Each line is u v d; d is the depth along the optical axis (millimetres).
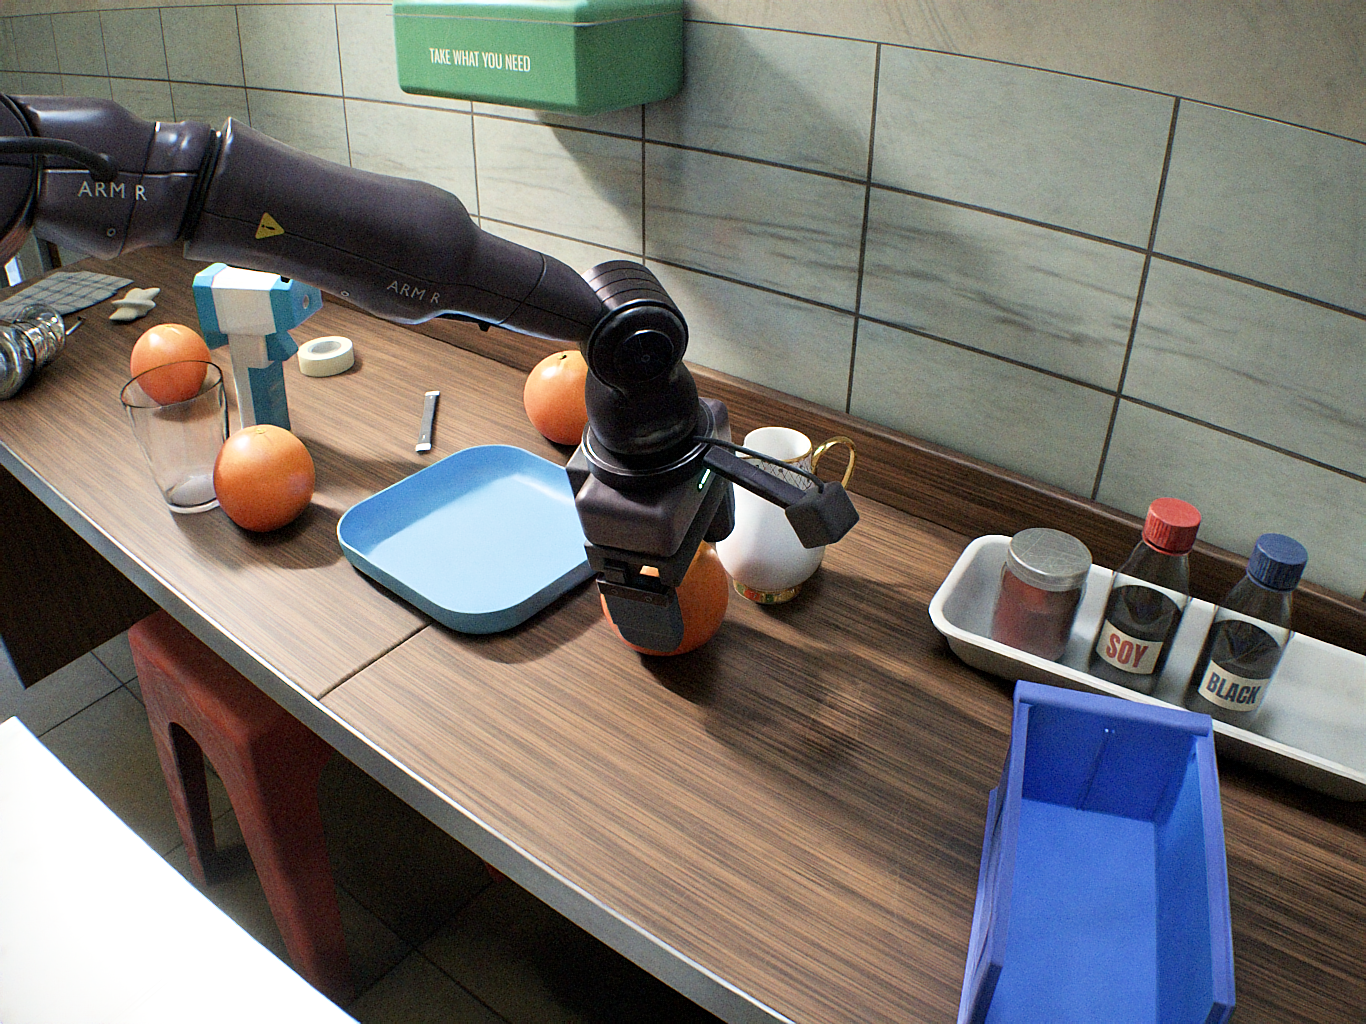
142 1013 516
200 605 676
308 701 605
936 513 760
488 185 921
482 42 693
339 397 938
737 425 845
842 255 730
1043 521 705
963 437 735
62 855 606
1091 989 431
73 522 798
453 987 1228
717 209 779
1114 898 474
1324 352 545
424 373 979
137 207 341
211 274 774
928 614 677
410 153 967
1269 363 570
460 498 789
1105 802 519
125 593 1586
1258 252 546
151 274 1249
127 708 1630
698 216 793
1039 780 525
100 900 580
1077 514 685
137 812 1440
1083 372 654
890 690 615
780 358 807
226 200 357
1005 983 437
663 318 462
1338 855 490
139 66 1228
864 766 563
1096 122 573
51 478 816
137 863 607
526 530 753
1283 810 521
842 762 566
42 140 301
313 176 375
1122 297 614
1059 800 528
